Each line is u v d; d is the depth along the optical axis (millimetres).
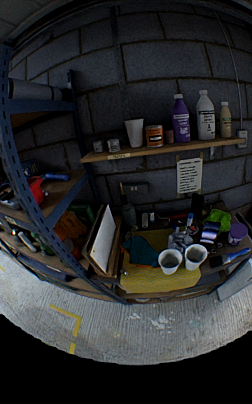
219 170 664
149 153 486
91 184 719
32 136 652
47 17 382
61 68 525
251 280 230
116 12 408
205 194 717
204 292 563
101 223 459
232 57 449
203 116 474
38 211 273
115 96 574
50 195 432
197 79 524
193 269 351
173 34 451
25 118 475
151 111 589
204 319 299
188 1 224
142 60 512
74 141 651
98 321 401
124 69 530
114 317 474
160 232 610
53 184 529
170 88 550
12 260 766
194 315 386
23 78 529
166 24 431
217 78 510
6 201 345
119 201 754
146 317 473
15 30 188
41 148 674
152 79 541
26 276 671
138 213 777
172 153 647
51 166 708
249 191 707
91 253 322
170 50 486
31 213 245
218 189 704
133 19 428
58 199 403
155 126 493
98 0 231
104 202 763
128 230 657
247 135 588
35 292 506
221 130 503
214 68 494
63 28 431
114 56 509
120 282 354
